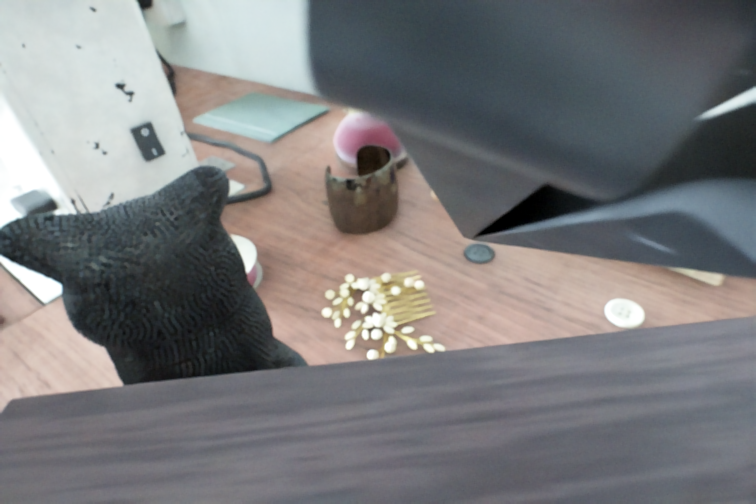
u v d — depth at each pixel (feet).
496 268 1.022
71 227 0.462
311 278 1.038
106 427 0.308
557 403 0.298
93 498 0.269
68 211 1.046
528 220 0.226
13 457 0.295
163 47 2.567
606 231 0.176
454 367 0.329
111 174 1.060
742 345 0.325
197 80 2.252
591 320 0.886
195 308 0.520
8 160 1.137
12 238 0.436
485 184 0.176
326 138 1.614
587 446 0.273
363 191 1.069
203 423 0.305
